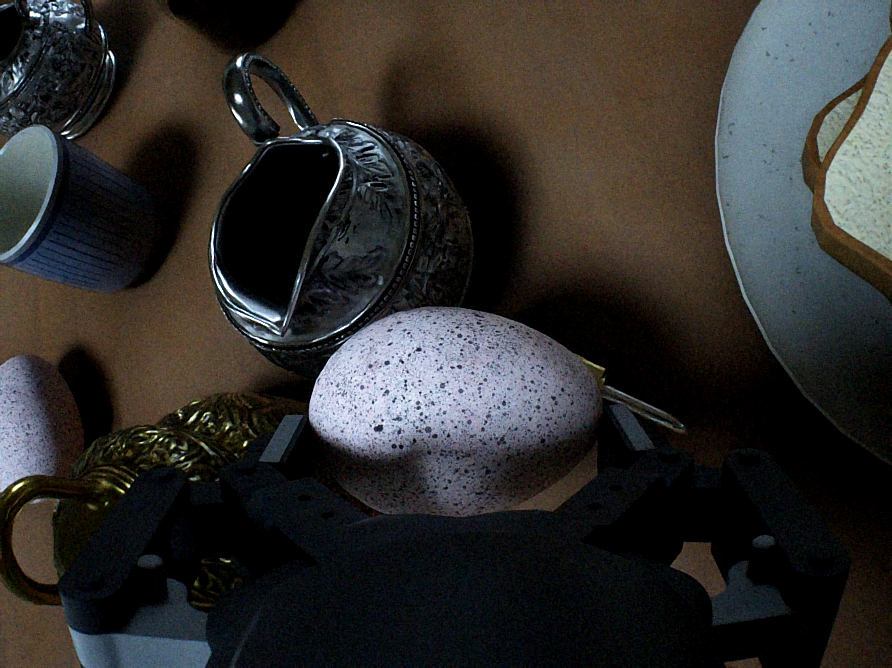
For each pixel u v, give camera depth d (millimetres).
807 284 210
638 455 164
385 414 179
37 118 410
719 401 229
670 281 251
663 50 278
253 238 302
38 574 359
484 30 324
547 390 180
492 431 175
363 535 119
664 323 247
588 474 244
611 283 262
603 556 81
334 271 229
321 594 78
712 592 207
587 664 58
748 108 232
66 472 335
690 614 77
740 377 227
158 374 356
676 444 232
